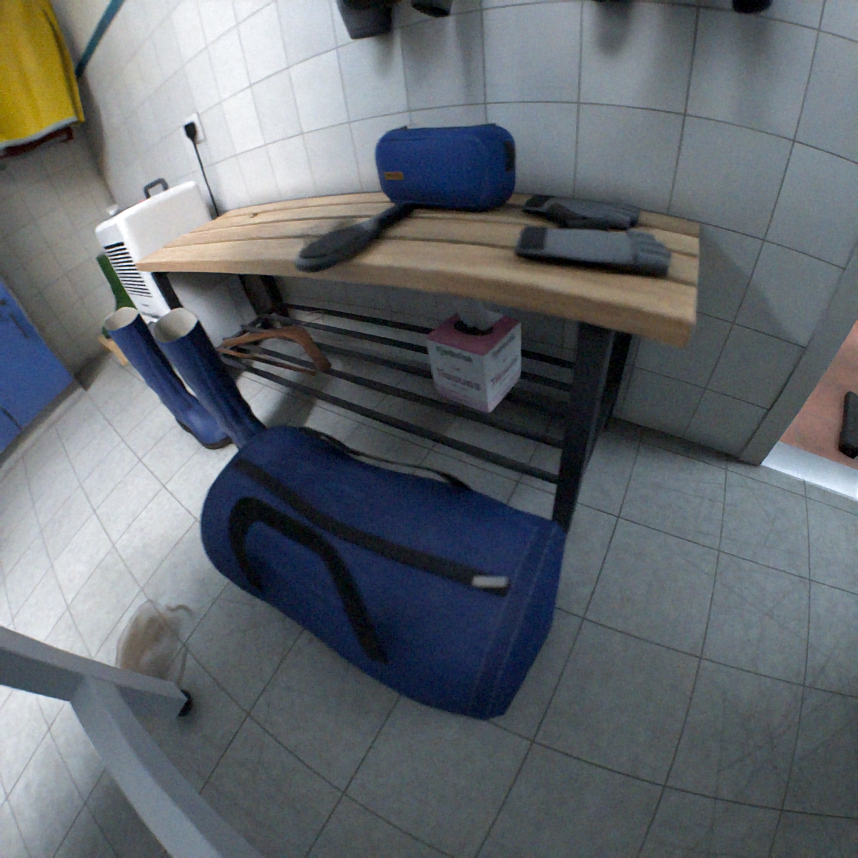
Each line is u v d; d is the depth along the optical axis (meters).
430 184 0.426
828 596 0.504
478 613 0.312
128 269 0.663
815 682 0.413
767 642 0.471
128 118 0.619
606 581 0.565
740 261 0.459
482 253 0.337
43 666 0.186
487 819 0.339
